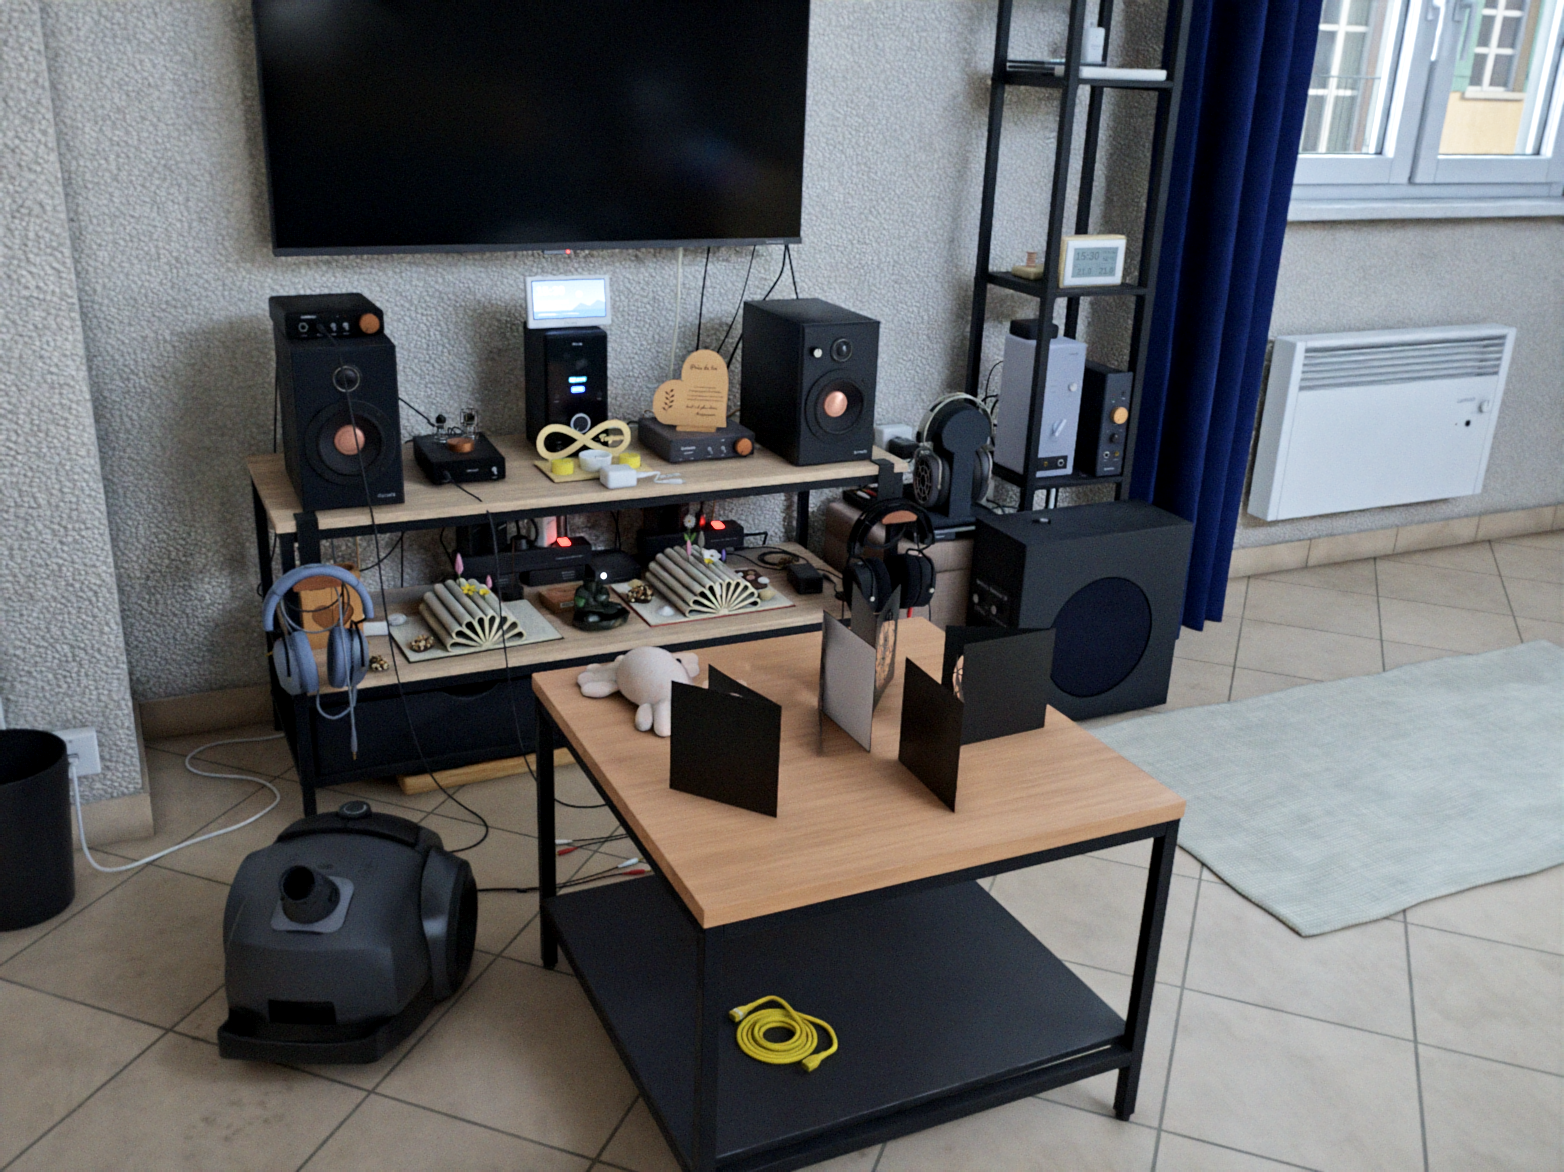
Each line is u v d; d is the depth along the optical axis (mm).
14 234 1964
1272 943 2162
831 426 2574
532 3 2376
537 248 2517
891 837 1531
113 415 2430
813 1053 1704
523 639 2481
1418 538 3922
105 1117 1729
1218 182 2862
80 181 2292
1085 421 2975
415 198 2402
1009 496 3293
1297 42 2835
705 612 2633
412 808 2438
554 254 2656
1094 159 2971
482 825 2394
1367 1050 1936
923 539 2644
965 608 2850
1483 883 2335
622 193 2549
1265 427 3497
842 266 2915
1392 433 3611
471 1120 1748
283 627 2517
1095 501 3406
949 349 3090
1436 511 3930
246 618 2643
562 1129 1739
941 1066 1691
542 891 1984
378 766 2394
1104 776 1678
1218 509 3120
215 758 2575
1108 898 2259
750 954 1883
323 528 2211
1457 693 3037
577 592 2552
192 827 2354
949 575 2805
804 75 2618
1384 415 3577
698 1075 1472
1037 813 1591
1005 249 3065
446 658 2417
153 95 2295
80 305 2352
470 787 2512
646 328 2781
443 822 2399
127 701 2244
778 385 2598
